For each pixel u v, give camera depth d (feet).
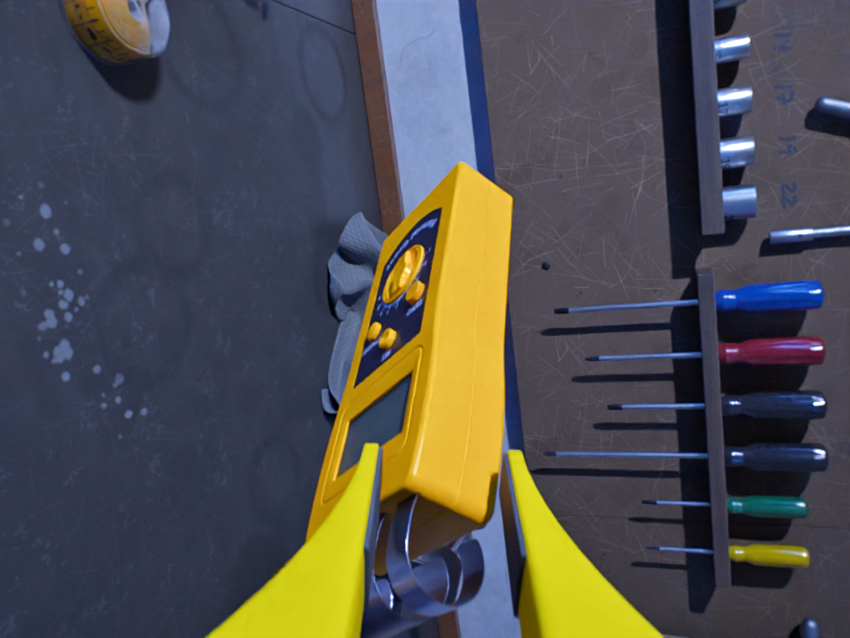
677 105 2.333
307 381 2.247
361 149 2.724
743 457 2.380
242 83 2.006
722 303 2.293
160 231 1.659
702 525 2.606
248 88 2.032
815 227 2.264
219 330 1.844
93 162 1.482
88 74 1.483
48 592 1.323
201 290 1.786
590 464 2.712
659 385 2.552
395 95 2.801
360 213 2.512
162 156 1.680
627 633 0.386
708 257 2.399
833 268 2.271
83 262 1.443
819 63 2.165
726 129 2.296
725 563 2.450
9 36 1.313
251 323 1.980
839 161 2.201
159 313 1.640
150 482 1.583
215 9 1.907
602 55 2.383
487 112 2.684
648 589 2.737
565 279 2.593
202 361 1.774
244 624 0.380
